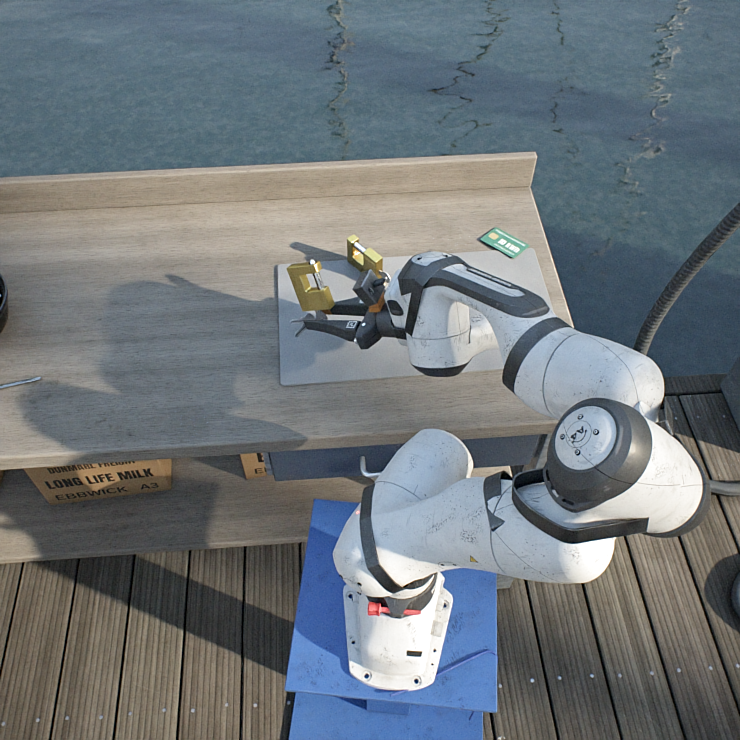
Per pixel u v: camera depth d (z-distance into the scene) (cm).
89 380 132.1
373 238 153.5
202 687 182.0
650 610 193.3
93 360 134.7
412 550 91.9
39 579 198.2
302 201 160.3
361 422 126.8
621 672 184.1
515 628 190.5
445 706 118.4
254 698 180.5
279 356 135.3
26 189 153.4
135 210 158.6
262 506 175.1
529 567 81.5
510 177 160.4
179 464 181.8
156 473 170.7
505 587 196.0
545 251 151.2
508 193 161.8
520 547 81.3
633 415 73.8
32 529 171.7
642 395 81.8
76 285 145.7
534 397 90.6
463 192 162.0
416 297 105.6
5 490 177.6
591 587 196.8
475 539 85.8
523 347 91.2
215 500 176.1
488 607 127.7
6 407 128.7
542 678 183.2
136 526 172.1
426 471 99.5
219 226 155.6
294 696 180.8
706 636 189.3
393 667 117.8
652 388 82.3
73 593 197.1
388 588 94.1
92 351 136.0
